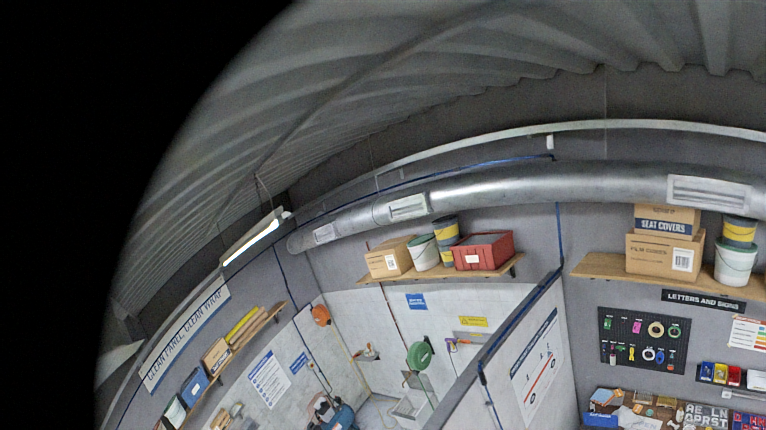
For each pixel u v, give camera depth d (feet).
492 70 3.131
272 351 8.599
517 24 1.507
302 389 10.715
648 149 5.791
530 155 6.057
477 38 1.726
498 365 6.569
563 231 7.678
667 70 4.237
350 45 0.657
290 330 9.381
